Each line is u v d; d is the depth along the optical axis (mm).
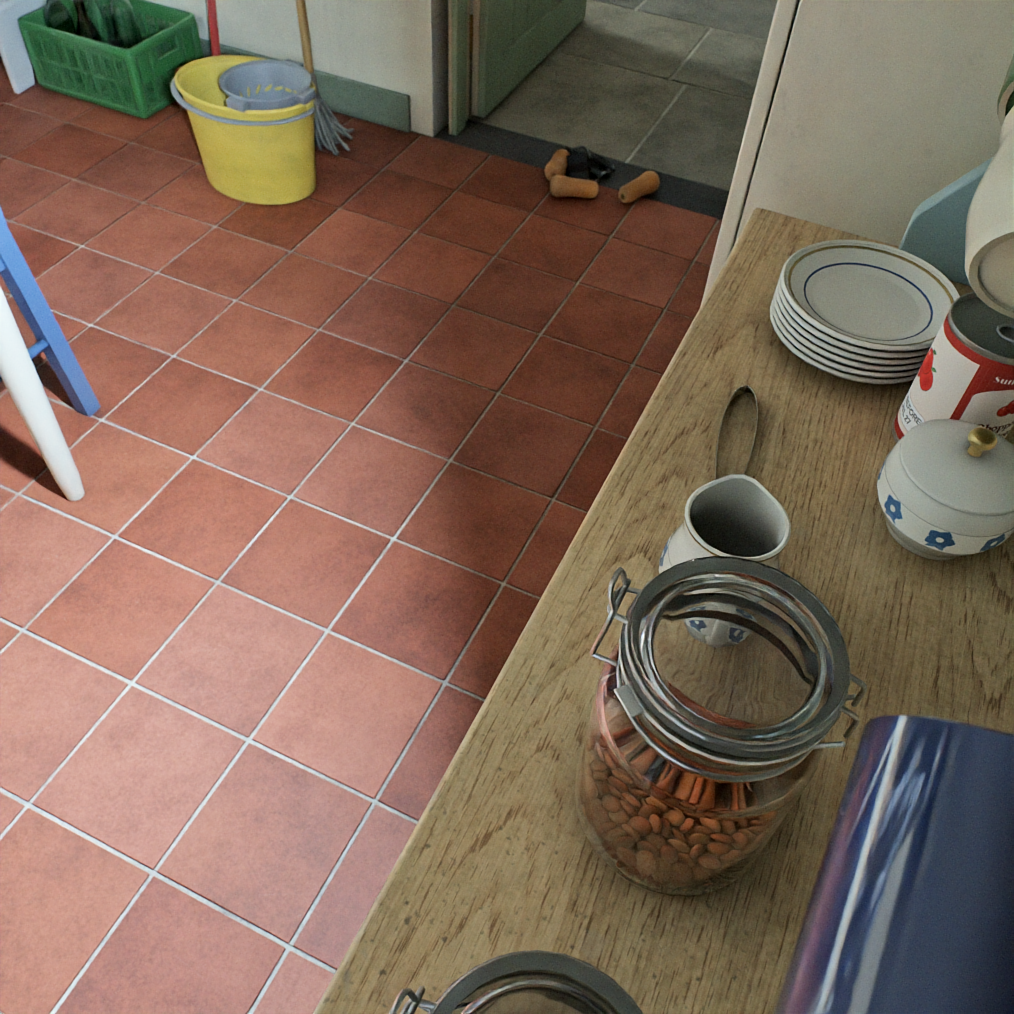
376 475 1829
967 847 202
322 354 2058
